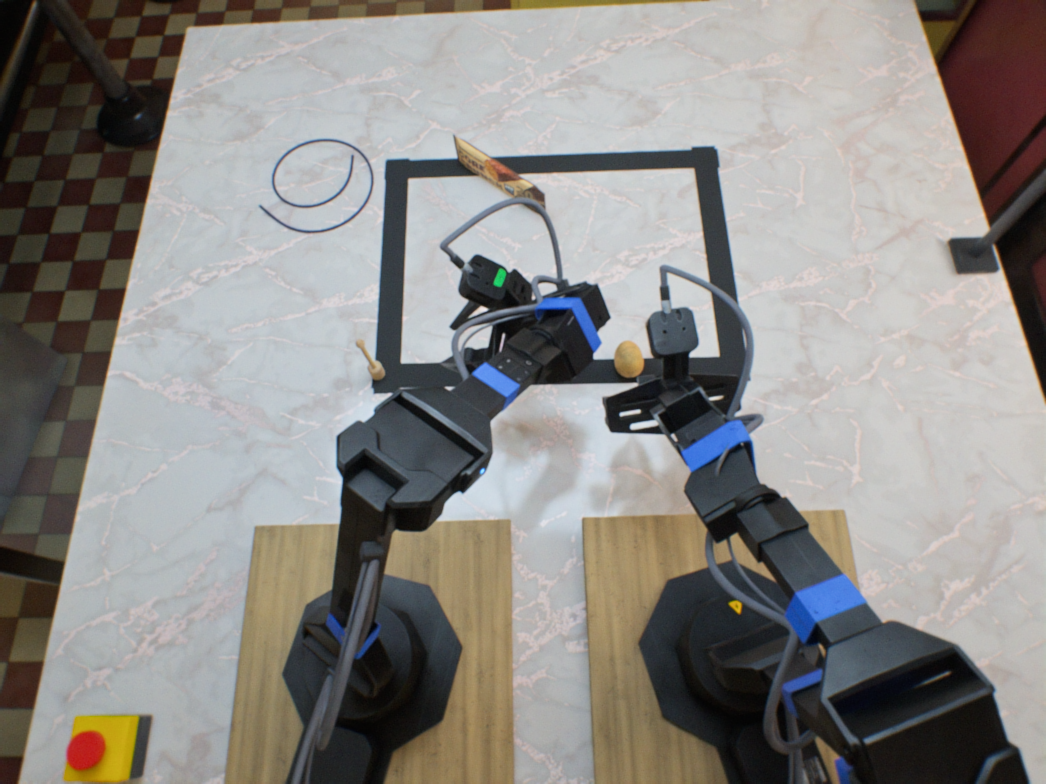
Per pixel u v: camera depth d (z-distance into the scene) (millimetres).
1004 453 964
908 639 483
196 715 879
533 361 710
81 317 2035
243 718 863
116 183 2218
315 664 807
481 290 785
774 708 550
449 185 1175
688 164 1172
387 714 851
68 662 909
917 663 470
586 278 1096
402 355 1059
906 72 1230
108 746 820
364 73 1280
